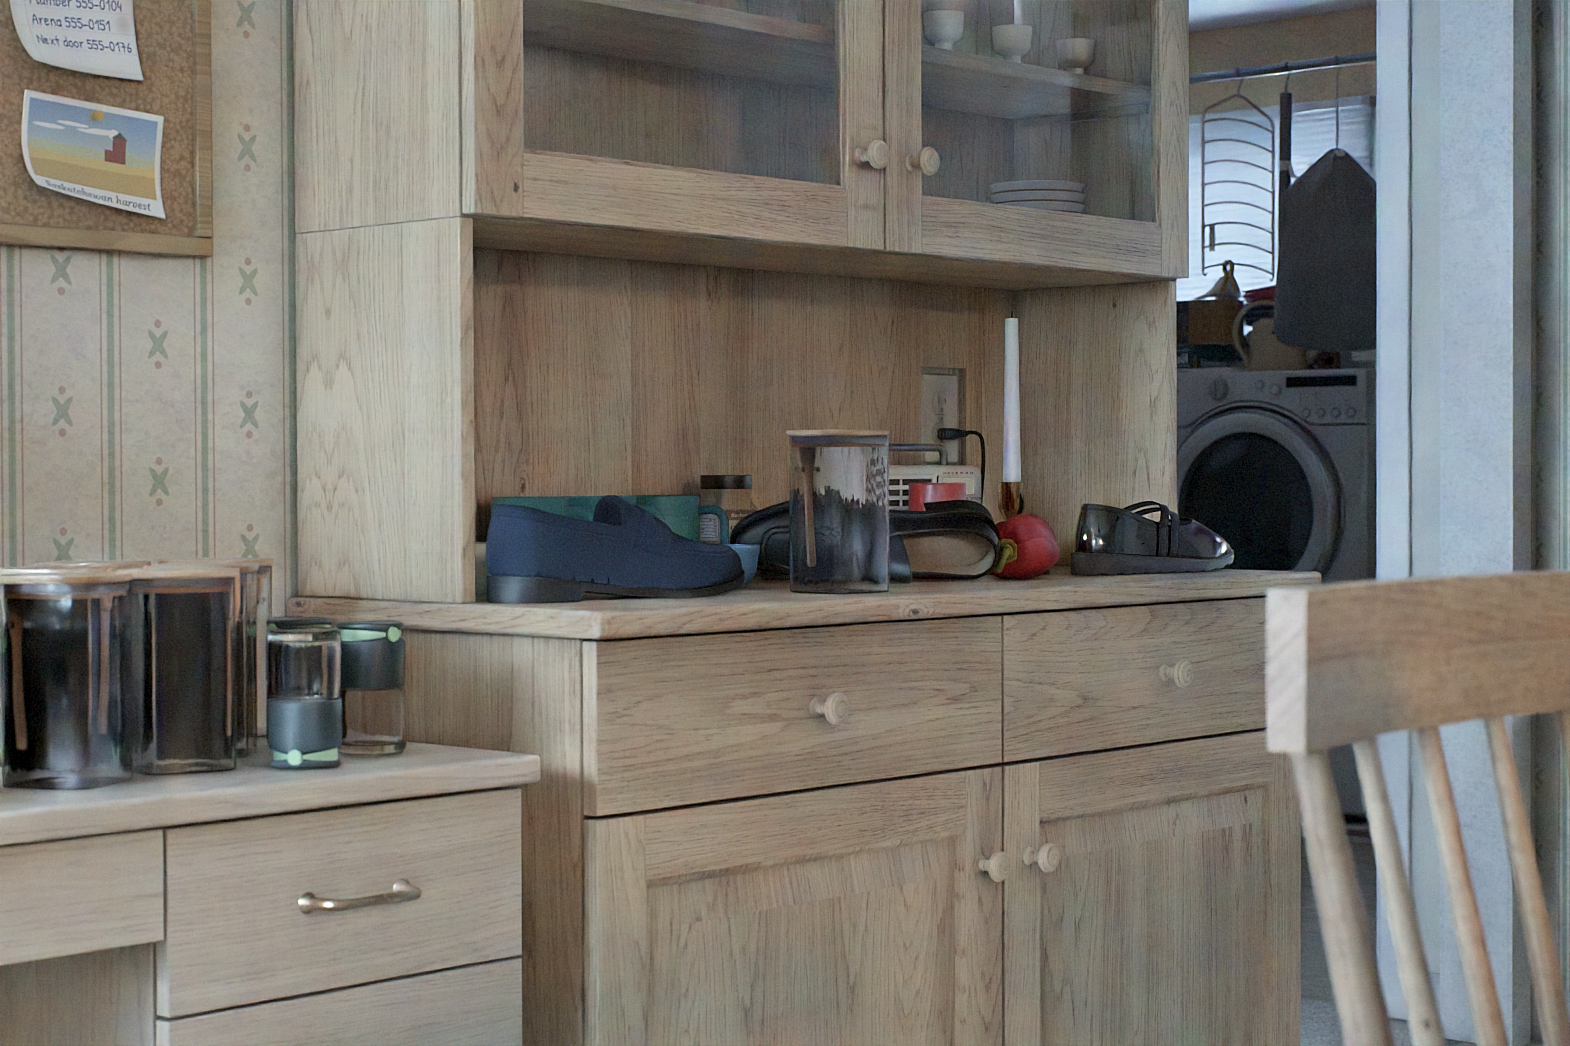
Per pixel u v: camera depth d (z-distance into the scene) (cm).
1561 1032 146.6
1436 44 467.3
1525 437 450.7
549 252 285.6
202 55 252.7
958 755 271.8
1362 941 131.6
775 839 251.6
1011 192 329.1
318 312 260.0
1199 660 303.9
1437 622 144.0
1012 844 278.6
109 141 246.0
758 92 310.3
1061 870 285.3
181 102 251.8
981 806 274.6
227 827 205.0
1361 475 708.7
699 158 303.2
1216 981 307.4
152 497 250.8
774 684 251.3
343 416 257.6
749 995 249.3
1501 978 450.9
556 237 267.8
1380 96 473.8
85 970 208.6
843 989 259.2
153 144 249.4
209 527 255.6
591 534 250.7
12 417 239.8
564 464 288.3
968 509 293.5
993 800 276.1
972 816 273.6
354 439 256.5
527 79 283.8
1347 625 135.0
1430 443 469.4
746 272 309.1
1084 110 337.3
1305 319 667.0
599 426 292.0
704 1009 244.9
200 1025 203.3
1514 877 148.6
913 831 266.6
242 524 258.4
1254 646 312.4
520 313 283.4
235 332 257.6
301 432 262.2
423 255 249.0
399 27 250.9
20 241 238.6
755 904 250.0
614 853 236.1
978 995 274.6
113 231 245.9
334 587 259.0
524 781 225.5
